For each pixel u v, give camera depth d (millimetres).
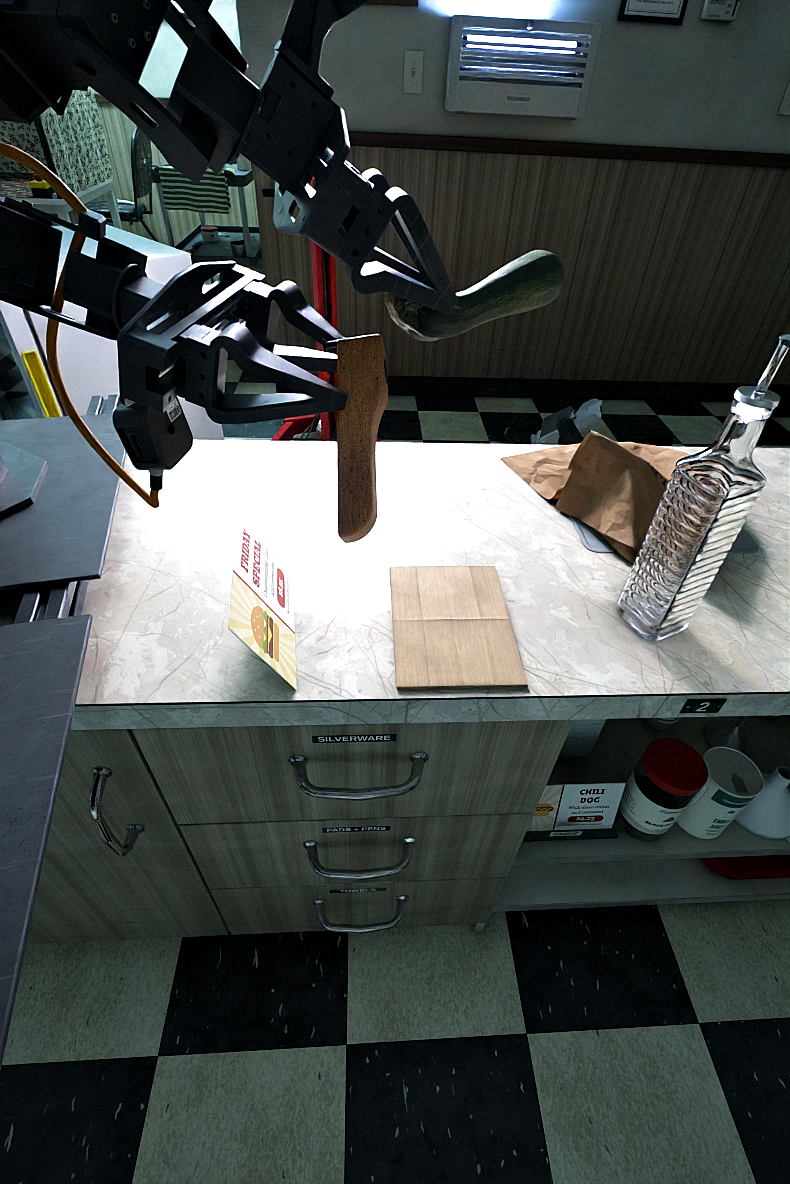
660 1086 907
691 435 2680
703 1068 926
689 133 2224
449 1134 854
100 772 575
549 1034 951
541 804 872
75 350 1291
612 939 1062
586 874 1025
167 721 527
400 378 2816
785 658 583
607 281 2567
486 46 1989
